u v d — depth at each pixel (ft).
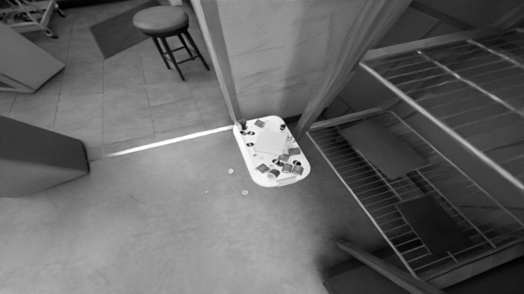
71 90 4.119
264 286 2.154
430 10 1.402
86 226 2.561
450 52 1.398
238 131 1.772
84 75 4.404
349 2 1.325
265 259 2.298
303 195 2.719
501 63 1.188
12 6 5.607
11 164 2.052
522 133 1.235
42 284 2.217
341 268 2.131
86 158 3.154
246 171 2.949
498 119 1.313
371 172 2.887
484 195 1.599
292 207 2.630
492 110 1.321
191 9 6.205
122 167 3.044
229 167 2.995
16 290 2.192
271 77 1.931
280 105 2.638
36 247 2.435
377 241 2.374
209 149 3.191
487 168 1.496
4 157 1.995
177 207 2.670
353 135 1.803
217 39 1.307
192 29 5.473
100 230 2.528
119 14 6.101
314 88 2.433
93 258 2.350
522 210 1.408
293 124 3.442
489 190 1.549
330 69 1.014
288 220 2.537
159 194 2.781
